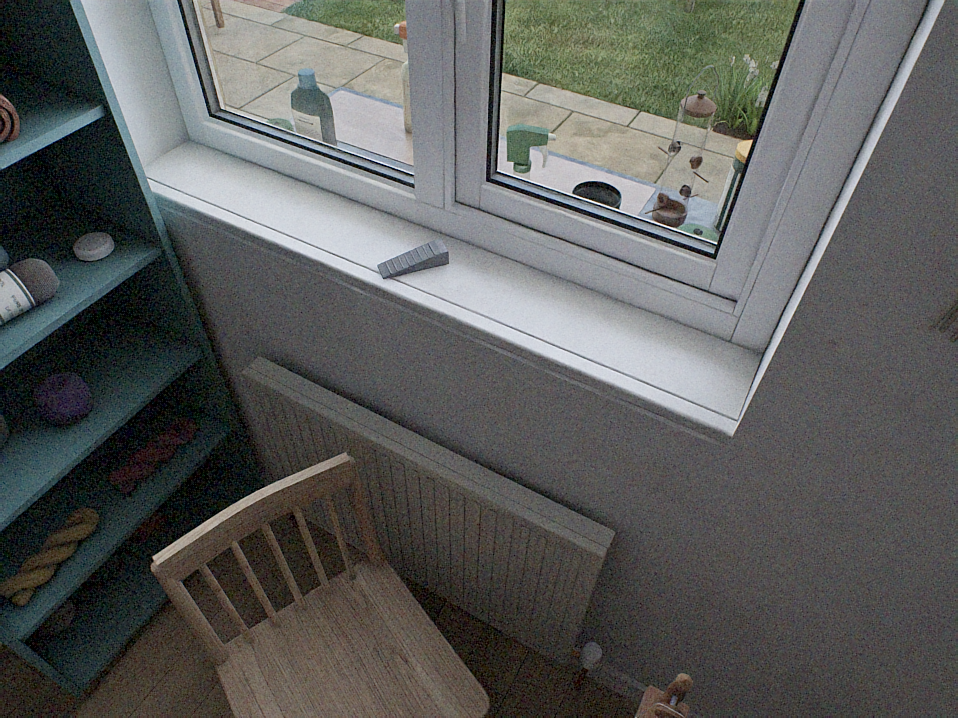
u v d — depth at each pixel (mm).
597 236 1073
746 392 982
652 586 1281
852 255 677
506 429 1189
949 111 555
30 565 1404
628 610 1390
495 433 1214
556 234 1112
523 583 1356
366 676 1246
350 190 1268
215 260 1322
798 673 1221
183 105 1355
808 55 759
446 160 1105
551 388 1054
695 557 1150
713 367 1014
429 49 985
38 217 1351
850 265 684
